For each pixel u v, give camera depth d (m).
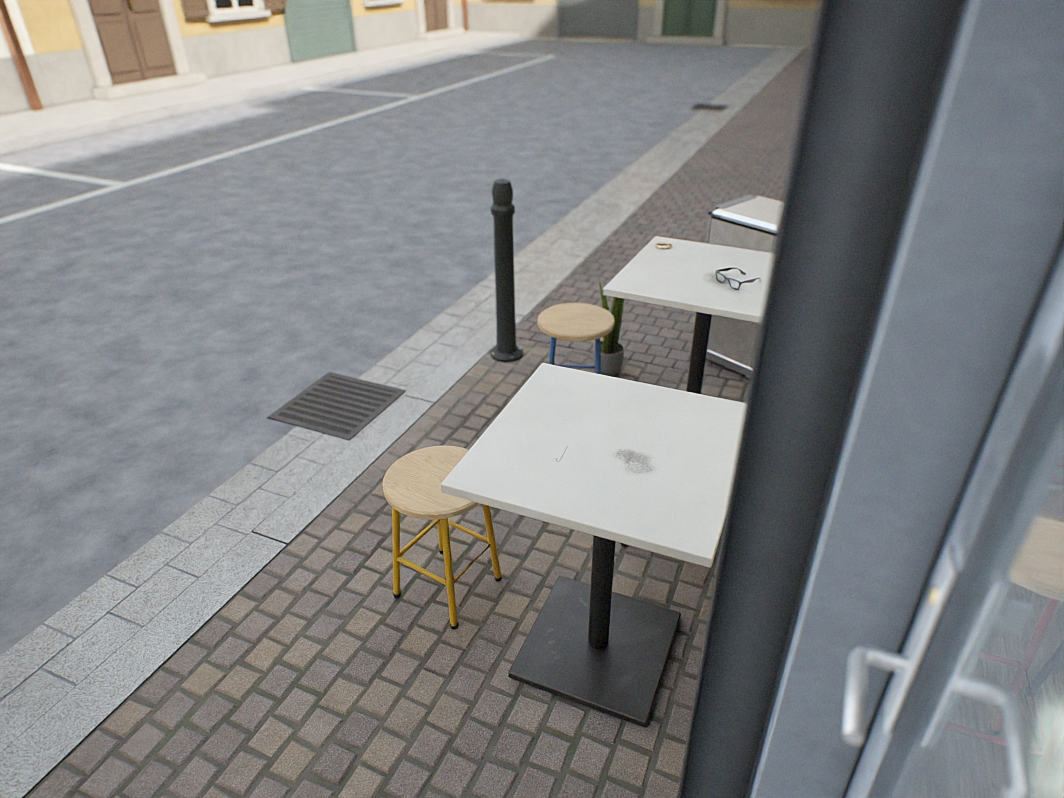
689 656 2.086
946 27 0.678
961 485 0.764
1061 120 0.584
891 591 0.863
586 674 1.995
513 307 3.493
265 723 1.914
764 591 1.094
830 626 0.926
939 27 0.680
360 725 1.907
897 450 0.774
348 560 2.420
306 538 2.516
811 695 0.998
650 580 2.332
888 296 0.733
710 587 2.307
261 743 1.867
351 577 2.361
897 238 0.740
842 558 0.869
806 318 0.864
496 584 2.324
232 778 1.788
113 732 1.903
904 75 0.709
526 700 1.963
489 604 2.251
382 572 2.379
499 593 2.292
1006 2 0.563
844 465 0.809
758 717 1.232
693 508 1.511
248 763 1.820
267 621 2.203
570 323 2.934
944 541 0.817
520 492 1.560
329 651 2.107
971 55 0.587
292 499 2.694
